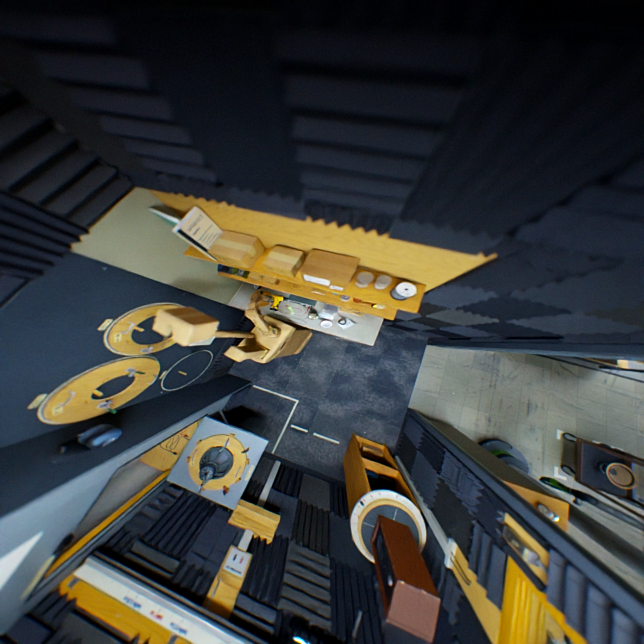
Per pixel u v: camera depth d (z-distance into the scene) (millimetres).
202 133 404
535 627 669
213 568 916
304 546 1131
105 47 294
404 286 761
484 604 772
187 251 957
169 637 705
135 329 917
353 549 1193
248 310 946
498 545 809
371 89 263
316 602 899
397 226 499
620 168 271
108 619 706
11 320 557
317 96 280
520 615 680
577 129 234
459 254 571
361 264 828
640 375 1971
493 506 866
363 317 1464
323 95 278
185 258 998
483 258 558
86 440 741
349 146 330
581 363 2034
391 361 2117
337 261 754
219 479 1182
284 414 1978
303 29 228
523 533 758
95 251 660
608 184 283
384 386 2031
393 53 220
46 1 264
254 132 373
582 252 432
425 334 1985
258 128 345
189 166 520
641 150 235
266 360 1222
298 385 2070
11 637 623
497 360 2078
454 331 1460
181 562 916
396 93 259
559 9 170
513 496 844
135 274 810
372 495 1147
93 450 712
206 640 695
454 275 698
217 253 815
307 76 273
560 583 619
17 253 510
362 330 1429
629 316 595
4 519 490
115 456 752
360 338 1409
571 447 1787
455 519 997
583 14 170
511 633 673
